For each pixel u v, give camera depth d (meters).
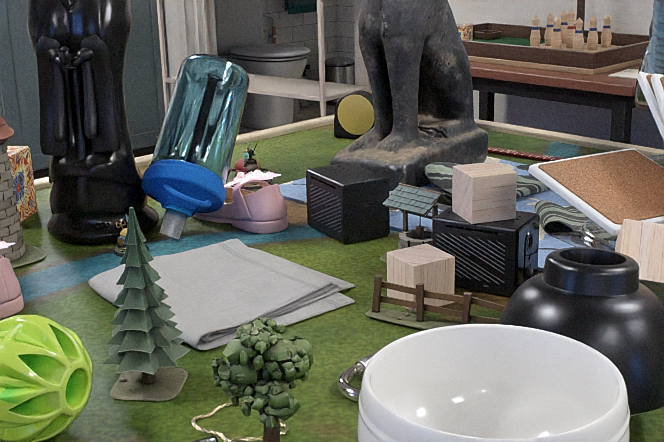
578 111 3.268
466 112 1.133
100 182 0.901
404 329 0.716
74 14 0.862
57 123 0.876
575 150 1.222
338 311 0.752
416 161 1.052
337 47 6.536
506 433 0.491
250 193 1.002
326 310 0.750
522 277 0.770
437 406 0.496
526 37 3.292
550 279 0.555
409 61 1.051
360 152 1.085
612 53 2.706
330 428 0.582
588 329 0.526
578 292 0.541
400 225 0.941
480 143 1.140
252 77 4.238
